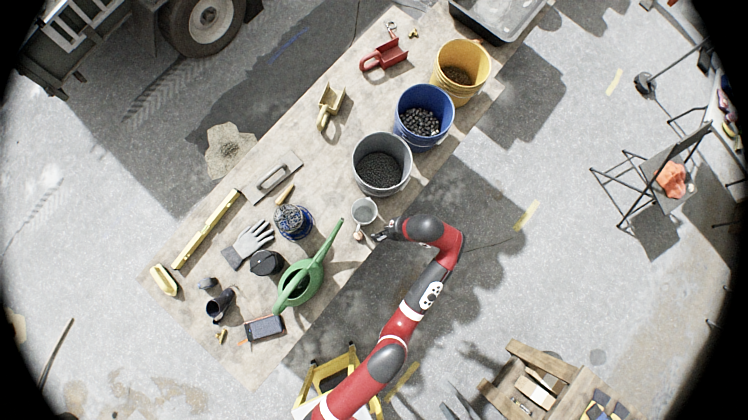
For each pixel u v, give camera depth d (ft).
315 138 5.168
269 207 4.936
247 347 4.552
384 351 3.276
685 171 6.602
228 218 4.880
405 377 6.997
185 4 6.323
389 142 4.685
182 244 4.778
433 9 7.010
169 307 4.600
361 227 4.937
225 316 4.617
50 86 5.607
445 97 4.629
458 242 3.497
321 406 3.410
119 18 6.074
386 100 5.339
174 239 4.786
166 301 4.613
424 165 5.160
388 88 5.381
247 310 4.647
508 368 6.725
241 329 4.594
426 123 5.131
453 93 4.864
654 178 6.259
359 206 4.962
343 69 5.412
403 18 5.650
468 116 5.348
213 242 4.804
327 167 5.089
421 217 3.414
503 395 6.004
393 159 5.072
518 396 6.549
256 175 5.019
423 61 5.503
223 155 7.743
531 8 7.130
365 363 3.313
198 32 7.365
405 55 5.362
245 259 4.779
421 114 5.158
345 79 5.379
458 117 5.337
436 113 5.100
